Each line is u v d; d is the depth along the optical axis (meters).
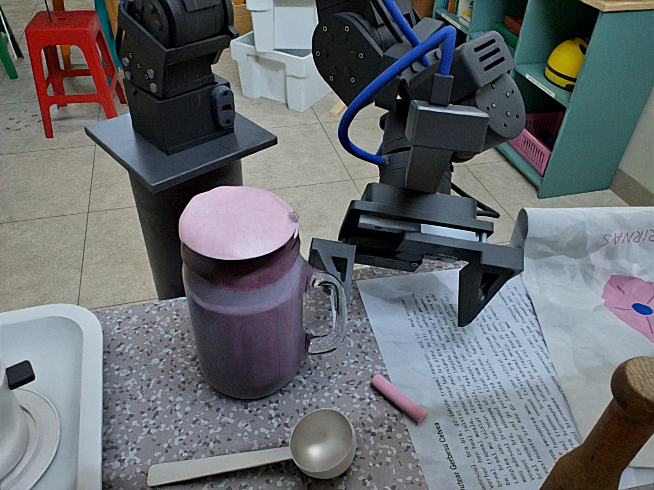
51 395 0.370
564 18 2.045
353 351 0.411
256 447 0.348
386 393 0.375
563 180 2.057
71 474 0.319
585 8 2.042
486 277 0.394
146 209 0.687
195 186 0.654
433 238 0.379
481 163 2.286
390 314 0.441
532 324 0.437
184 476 0.327
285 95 2.649
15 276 1.677
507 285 0.472
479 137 0.307
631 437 0.236
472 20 2.365
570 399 0.380
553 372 0.401
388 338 0.422
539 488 0.332
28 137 2.344
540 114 2.268
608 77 1.804
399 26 0.383
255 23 2.366
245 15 3.295
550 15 2.021
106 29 2.489
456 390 0.386
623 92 1.862
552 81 1.977
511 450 0.351
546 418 0.371
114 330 0.420
